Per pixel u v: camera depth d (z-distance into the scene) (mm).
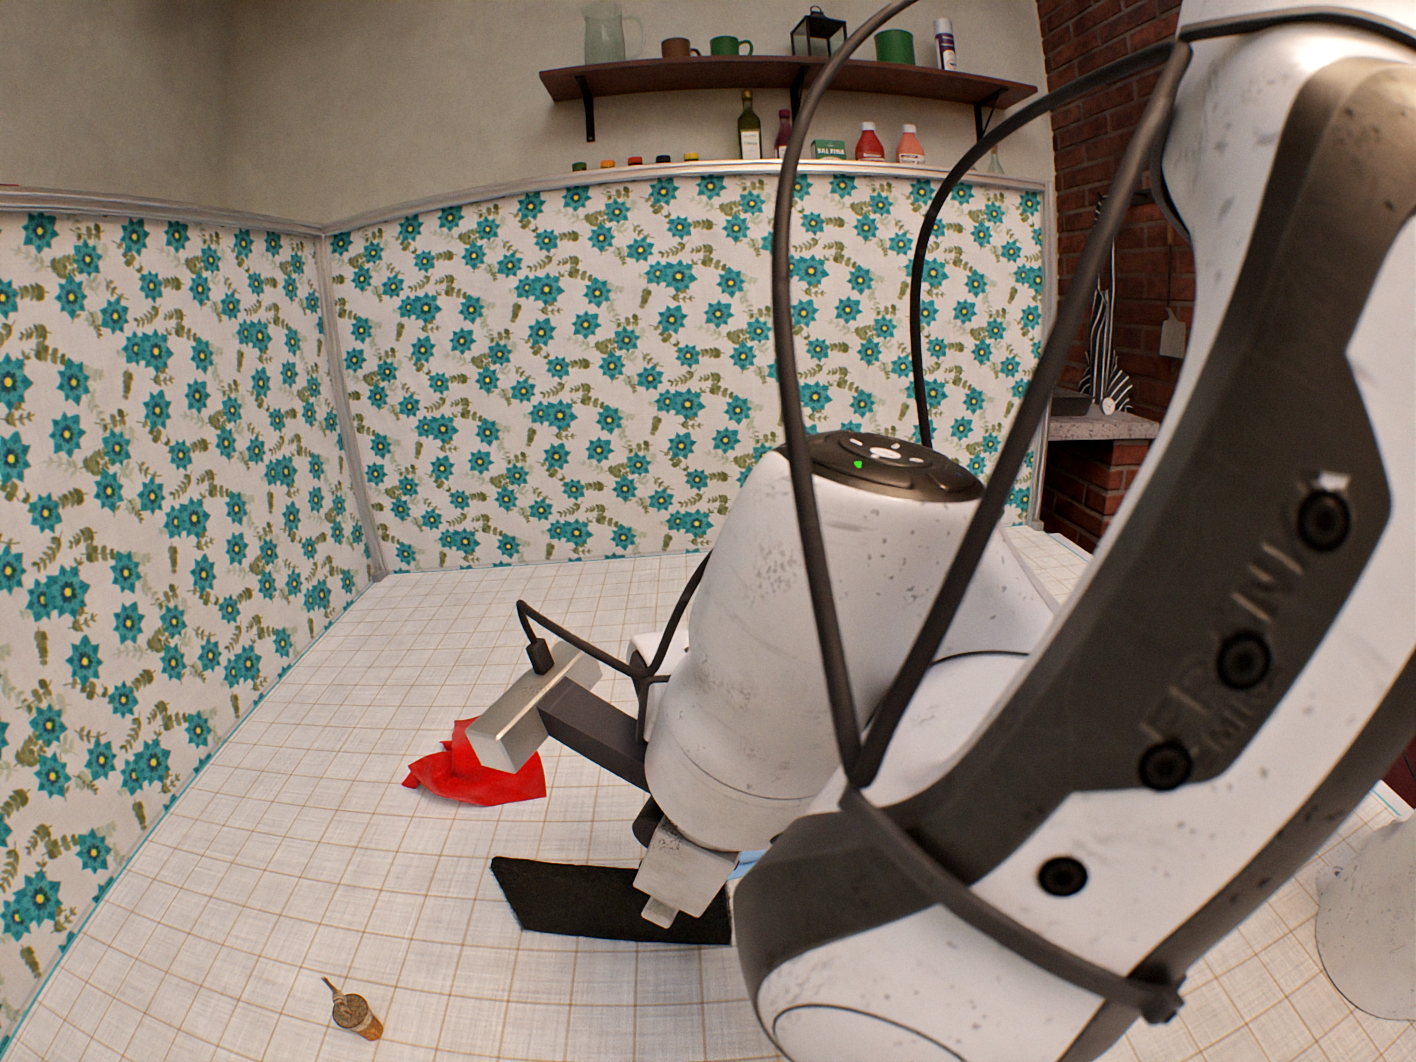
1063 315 79
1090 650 69
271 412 694
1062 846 70
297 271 730
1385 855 202
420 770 490
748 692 185
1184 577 60
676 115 1363
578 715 281
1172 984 64
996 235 870
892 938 84
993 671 156
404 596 920
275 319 688
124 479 418
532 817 475
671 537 1031
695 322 900
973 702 143
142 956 246
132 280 401
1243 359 54
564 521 1005
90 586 363
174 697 464
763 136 1403
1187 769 59
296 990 272
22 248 242
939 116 1395
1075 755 69
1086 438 1147
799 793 207
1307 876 281
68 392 333
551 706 280
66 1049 133
